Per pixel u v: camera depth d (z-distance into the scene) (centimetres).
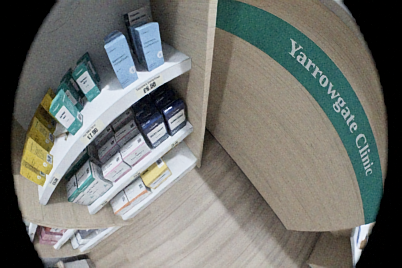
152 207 82.0
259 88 40.6
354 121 11.2
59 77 15.7
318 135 26.3
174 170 79.7
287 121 36.7
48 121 15.0
